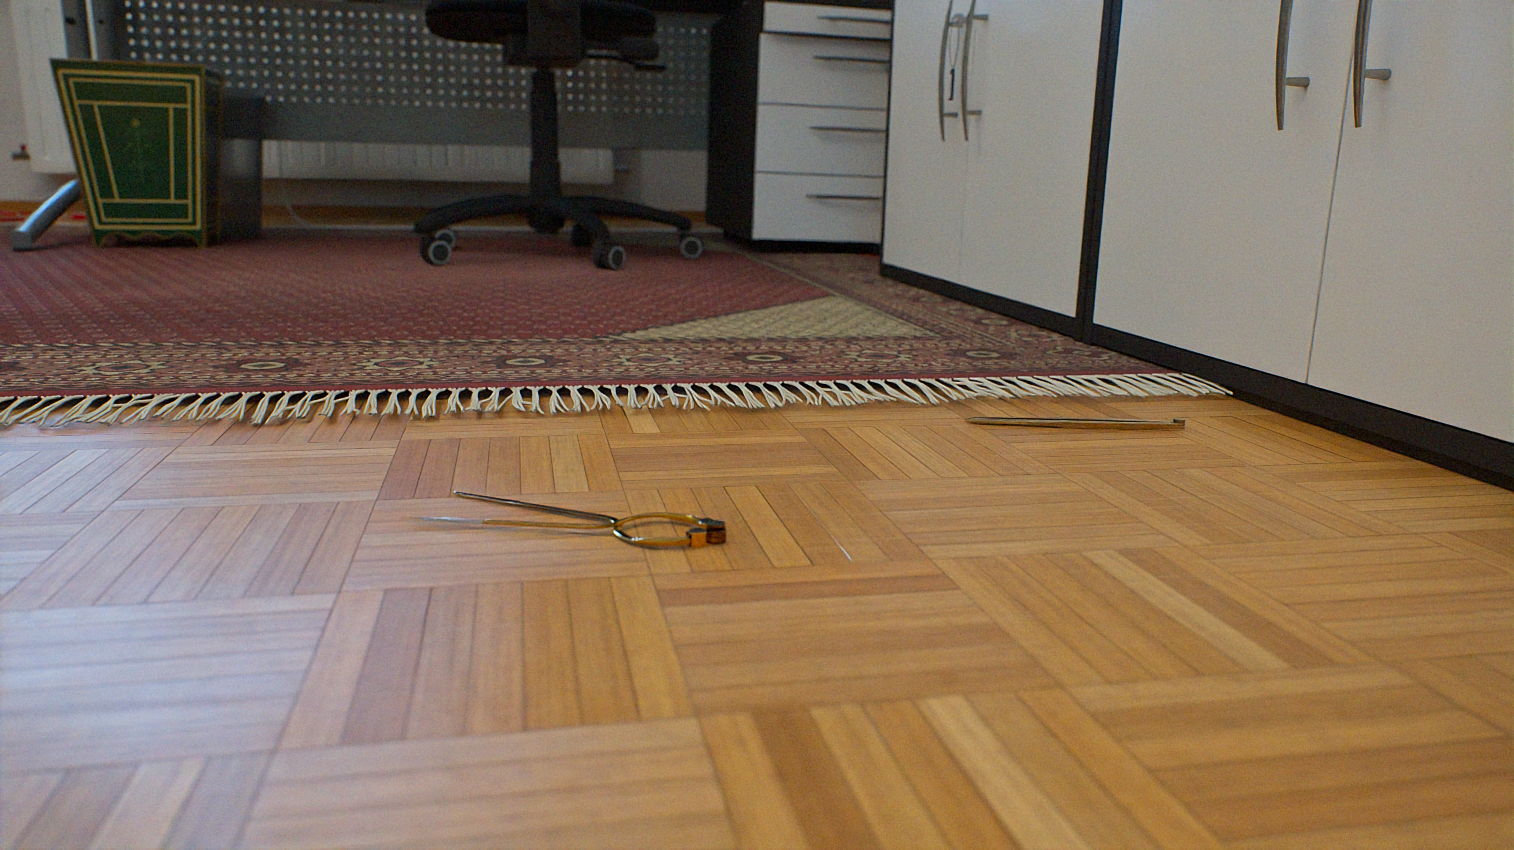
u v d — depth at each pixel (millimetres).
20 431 878
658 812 385
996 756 426
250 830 371
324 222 3525
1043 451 884
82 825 372
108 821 374
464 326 1404
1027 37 1499
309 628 527
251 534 655
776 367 1169
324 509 703
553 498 735
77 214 3478
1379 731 453
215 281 1820
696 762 417
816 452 866
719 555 636
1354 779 416
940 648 523
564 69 3046
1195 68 1133
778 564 623
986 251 1647
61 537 643
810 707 461
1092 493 773
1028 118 1502
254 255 2280
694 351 1258
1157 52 1199
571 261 2308
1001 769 417
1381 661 518
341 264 2139
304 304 1572
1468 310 817
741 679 484
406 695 464
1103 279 1320
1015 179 1545
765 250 2655
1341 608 579
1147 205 1225
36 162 3481
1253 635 543
